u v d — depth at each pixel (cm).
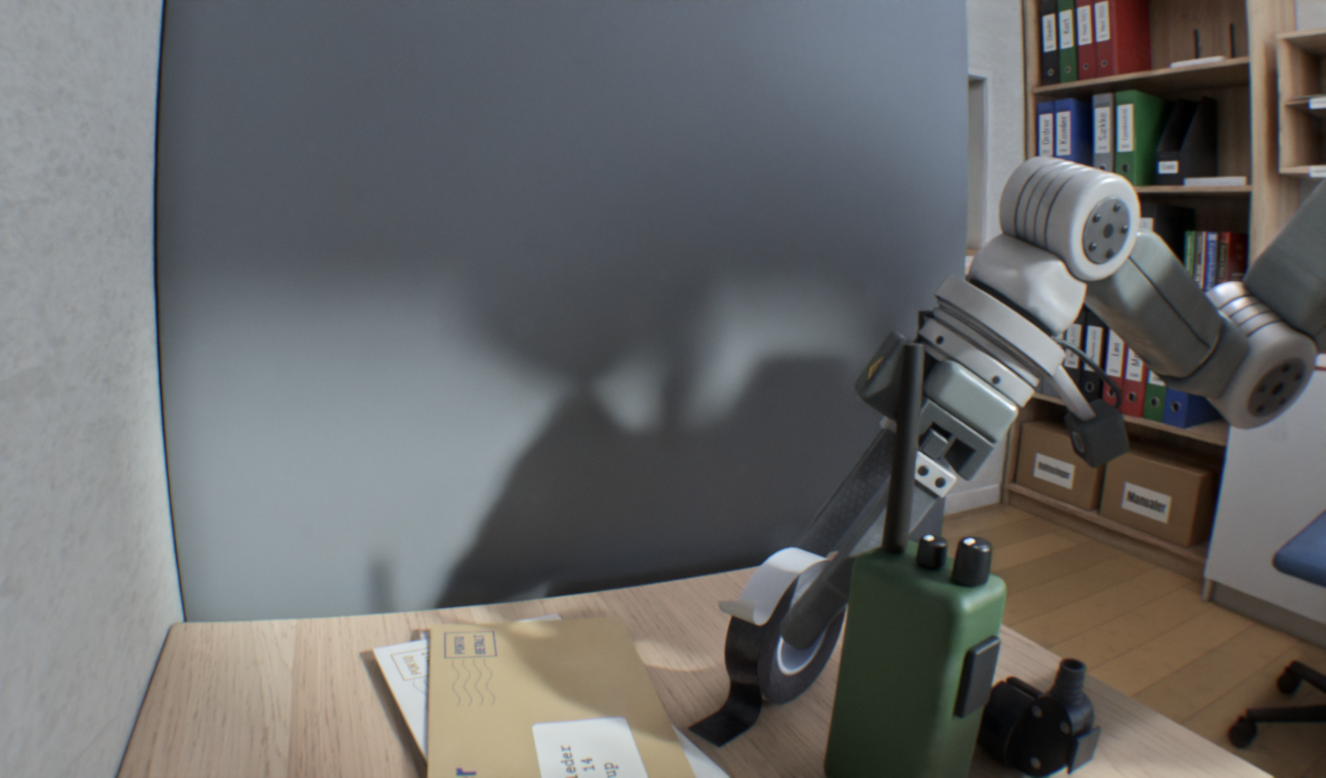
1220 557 167.7
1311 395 146.8
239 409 44.5
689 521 54.8
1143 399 210.0
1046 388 248.4
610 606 46.8
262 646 39.1
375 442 47.3
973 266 34.2
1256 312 36.2
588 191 50.5
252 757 29.5
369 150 45.9
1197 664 143.7
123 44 34.1
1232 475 166.9
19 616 20.6
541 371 50.4
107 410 32.6
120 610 31.6
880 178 57.9
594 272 51.0
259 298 44.4
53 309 26.1
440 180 47.4
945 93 59.5
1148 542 201.4
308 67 44.3
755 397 55.7
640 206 51.7
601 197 50.8
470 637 40.6
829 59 55.6
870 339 58.7
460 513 49.4
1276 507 153.5
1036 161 33.5
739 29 53.1
